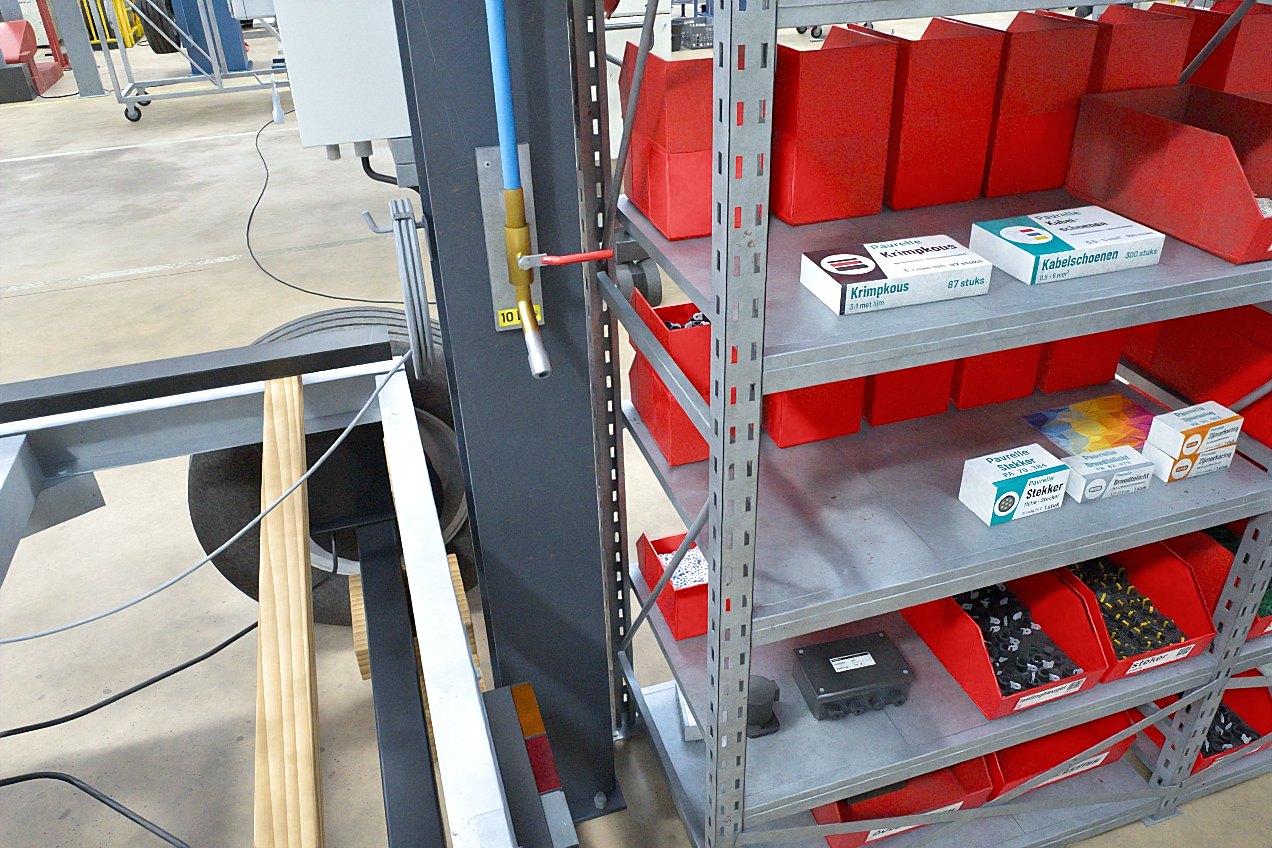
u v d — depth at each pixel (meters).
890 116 1.332
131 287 4.438
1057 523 1.372
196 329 4.002
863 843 1.732
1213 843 1.803
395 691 1.622
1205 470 1.463
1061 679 1.523
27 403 1.631
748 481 1.096
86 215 5.423
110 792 1.983
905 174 1.391
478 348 1.372
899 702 1.557
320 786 1.011
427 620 1.258
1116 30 1.383
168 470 3.059
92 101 8.259
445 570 1.346
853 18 0.868
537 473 1.508
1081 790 1.838
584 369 1.442
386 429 1.687
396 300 4.201
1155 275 1.186
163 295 4.340
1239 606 1.561
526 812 1.149
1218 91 1.405
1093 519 1.378
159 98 7.436
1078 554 1.359
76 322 4.108
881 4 0.870
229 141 6.810
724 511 1.107
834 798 1.470
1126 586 1.747
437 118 1.199
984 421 1.622
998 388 1.651
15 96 8.340
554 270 1.349
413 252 1.317
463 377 1.387
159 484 2.990
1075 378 1.691
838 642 1.622
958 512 1.403
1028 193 1.480
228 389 1.825
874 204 1.393
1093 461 1.427
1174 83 1.459
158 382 1.684
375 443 1.971
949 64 1.326
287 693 1.079
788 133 1.320
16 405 1.627
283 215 5.291
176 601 2.505
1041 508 1.391
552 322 1.387
